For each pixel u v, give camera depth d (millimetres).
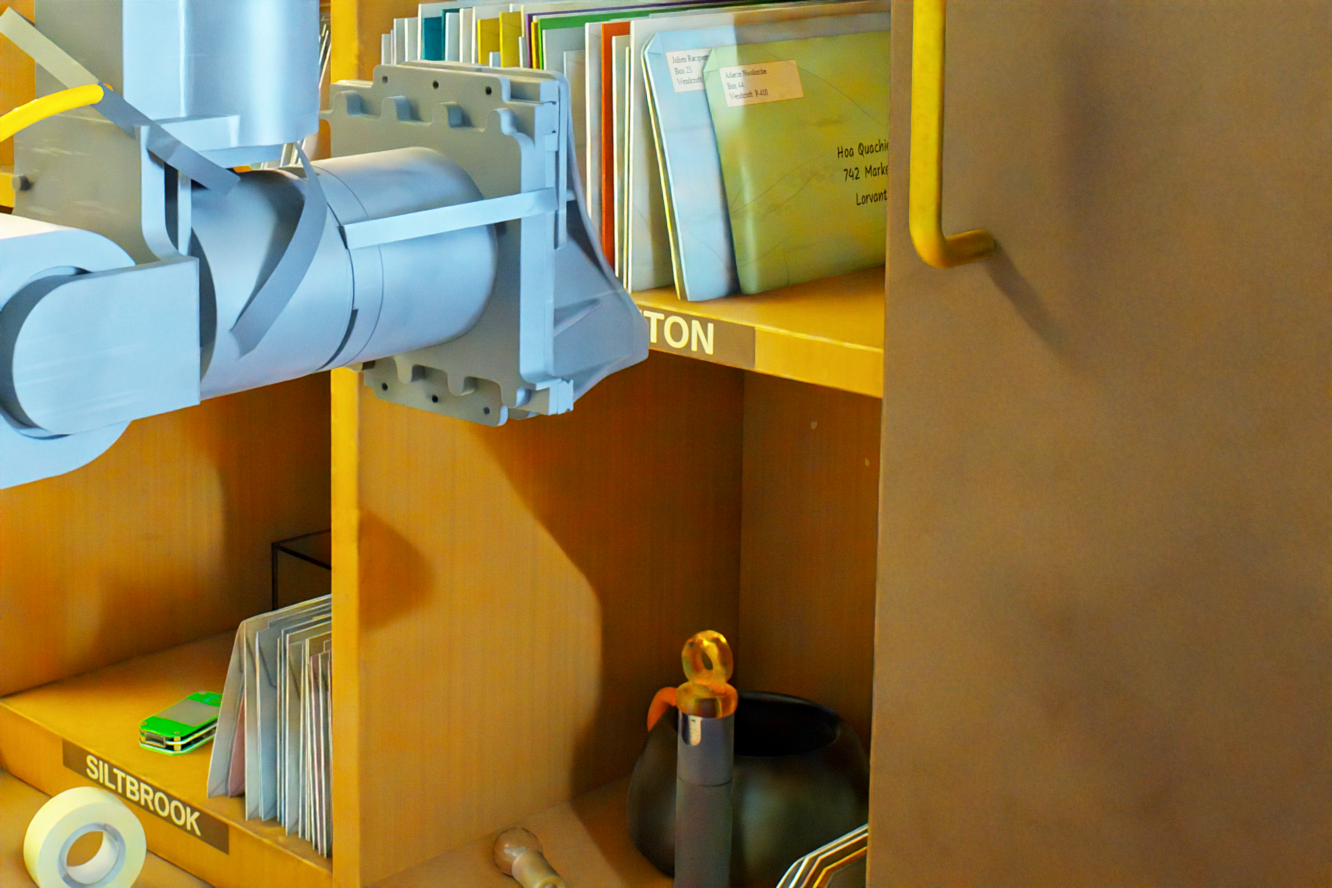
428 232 589
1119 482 676
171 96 542
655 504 1110
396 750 996
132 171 529
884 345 739
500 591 1037
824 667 1123
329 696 1007
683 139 852
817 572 1124
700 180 854
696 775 899
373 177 601
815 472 1122
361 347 589
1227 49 644
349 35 959
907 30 725
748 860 963
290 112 556
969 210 711
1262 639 643
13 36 547
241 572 1322
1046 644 697
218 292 542
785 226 878
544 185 616
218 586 1310
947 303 719
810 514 1125
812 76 909
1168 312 661
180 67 544
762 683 1153
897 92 729
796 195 886
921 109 679
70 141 545
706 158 858
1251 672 646
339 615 984
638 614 1106
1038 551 698
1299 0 627
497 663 1038
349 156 618
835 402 1111
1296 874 637
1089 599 685
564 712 1073
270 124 552
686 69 862
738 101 874
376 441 977
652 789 997
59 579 1231
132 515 1264
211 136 542
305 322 565
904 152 729
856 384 775
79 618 1242
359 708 979
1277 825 641
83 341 499
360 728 980
